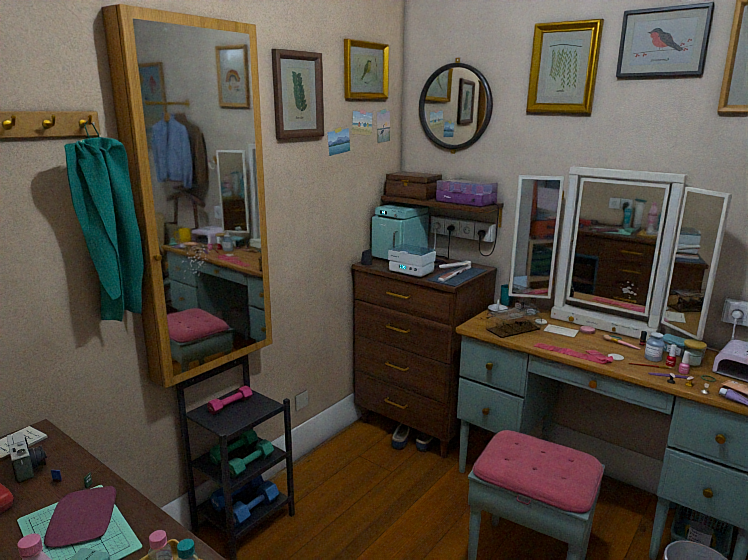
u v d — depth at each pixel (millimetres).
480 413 2432
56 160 1600
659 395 1933
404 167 2941
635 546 2194
